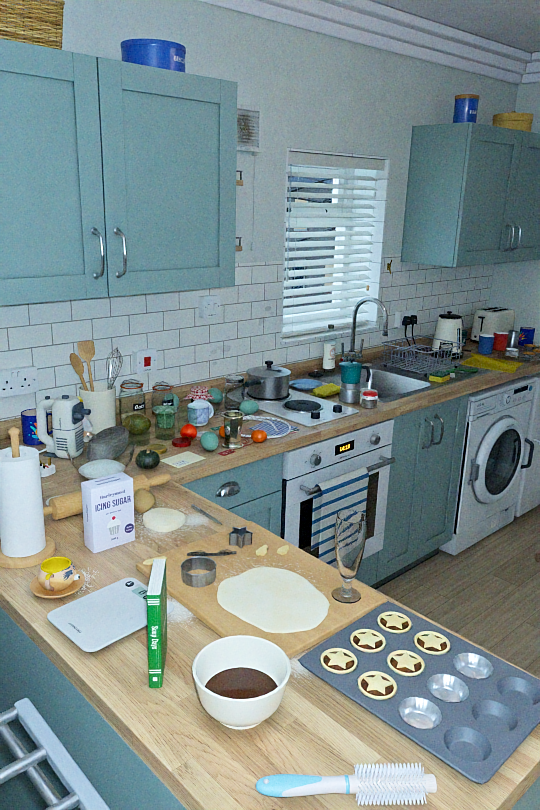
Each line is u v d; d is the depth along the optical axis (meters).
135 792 1.081
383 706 1.084
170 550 1.543
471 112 3.257
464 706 1.090
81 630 1.251
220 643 1.131
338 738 1.044
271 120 2.716
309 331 3.230
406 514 3.012
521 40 3.439
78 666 1.184
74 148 1.862
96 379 2.446
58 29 1.845
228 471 2.174
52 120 1.805
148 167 2.030
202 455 2.152
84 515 1.556
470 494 3.327
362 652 1.210
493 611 2.958
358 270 3.381
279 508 2.392
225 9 2.454
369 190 3.374
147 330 2.546
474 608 2.975
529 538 3.612
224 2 2.420
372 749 1.026
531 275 4.011
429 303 3.787
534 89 3.810
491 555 3.425
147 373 2.592
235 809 0.920
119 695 1.119
